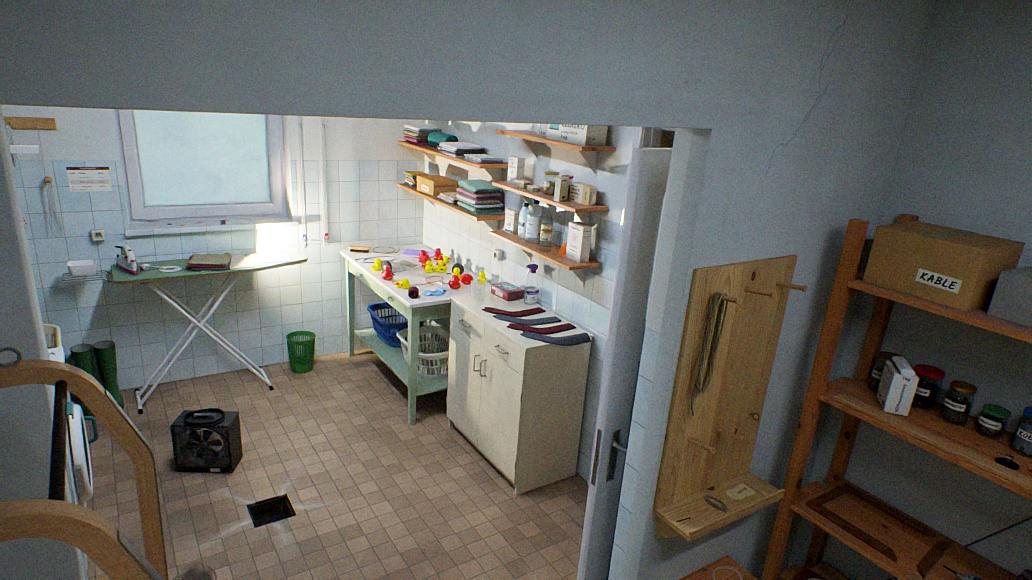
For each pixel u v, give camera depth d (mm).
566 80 1282
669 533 1930
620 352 2051
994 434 1829
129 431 825
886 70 1878
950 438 1816
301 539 3073
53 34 833
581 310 3530
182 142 4189
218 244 4342
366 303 5085
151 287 3888
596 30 1284
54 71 845
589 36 1280
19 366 741
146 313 4234
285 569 2887
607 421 2123
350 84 1054
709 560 2228
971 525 2008
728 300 1685
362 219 4845
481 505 3409
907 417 1918
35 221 3759
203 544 3000
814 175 1849
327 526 3171
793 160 1773
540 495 3527
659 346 1797
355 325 5093
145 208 4180
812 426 2075
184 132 4209
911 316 2077
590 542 2282
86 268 3773
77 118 3714
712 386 1877
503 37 1178
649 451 1885
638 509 1959
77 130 3731
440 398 4495
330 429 4013
